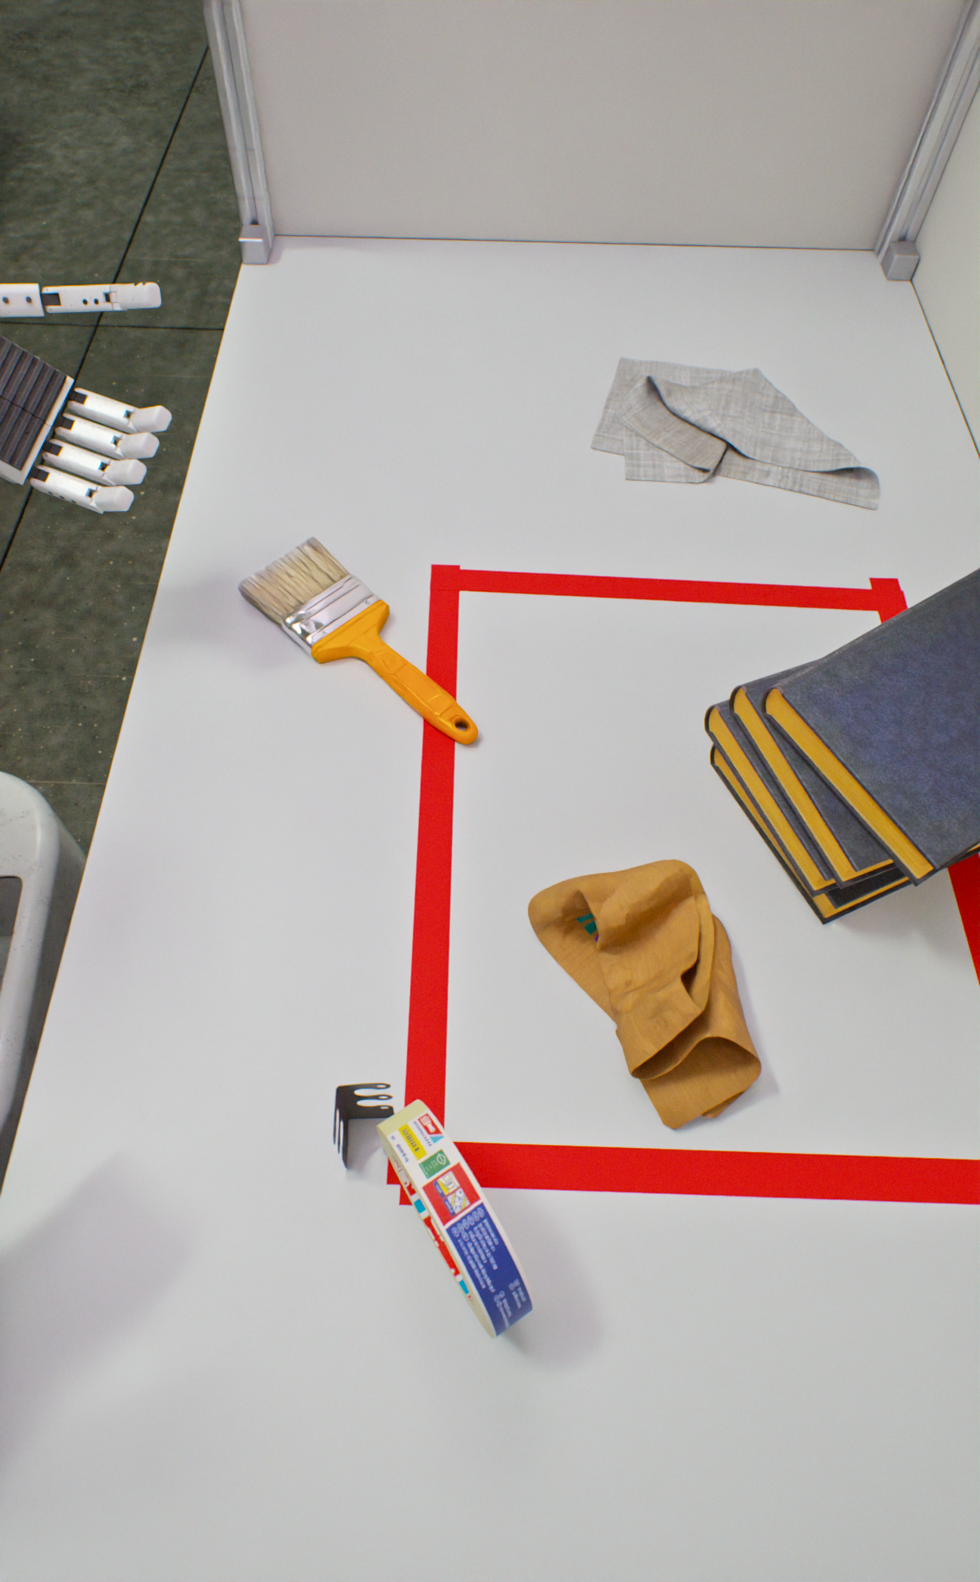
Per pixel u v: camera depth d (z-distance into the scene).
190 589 0.789
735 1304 0.520
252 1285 0.522
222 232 2.443
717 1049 0.579
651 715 0.726
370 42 0.914
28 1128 0.564
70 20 3.093
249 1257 0.529
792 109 0.952
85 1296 0.519
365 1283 0.523
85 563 1.831
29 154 2.640
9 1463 0.480
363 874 0.654
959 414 0.918
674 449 0.881
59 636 1.735
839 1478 0.480
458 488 0.856
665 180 1.011
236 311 0.993
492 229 1.059
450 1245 0.432
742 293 1.020
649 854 0.664
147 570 1.823
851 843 0.573
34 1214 0.540
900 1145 0.564
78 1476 0.477
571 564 0.808
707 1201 0.547
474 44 0.913
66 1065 0.584
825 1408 0.495
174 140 2.689
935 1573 0.461
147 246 2.406
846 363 0.958
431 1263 0.529
